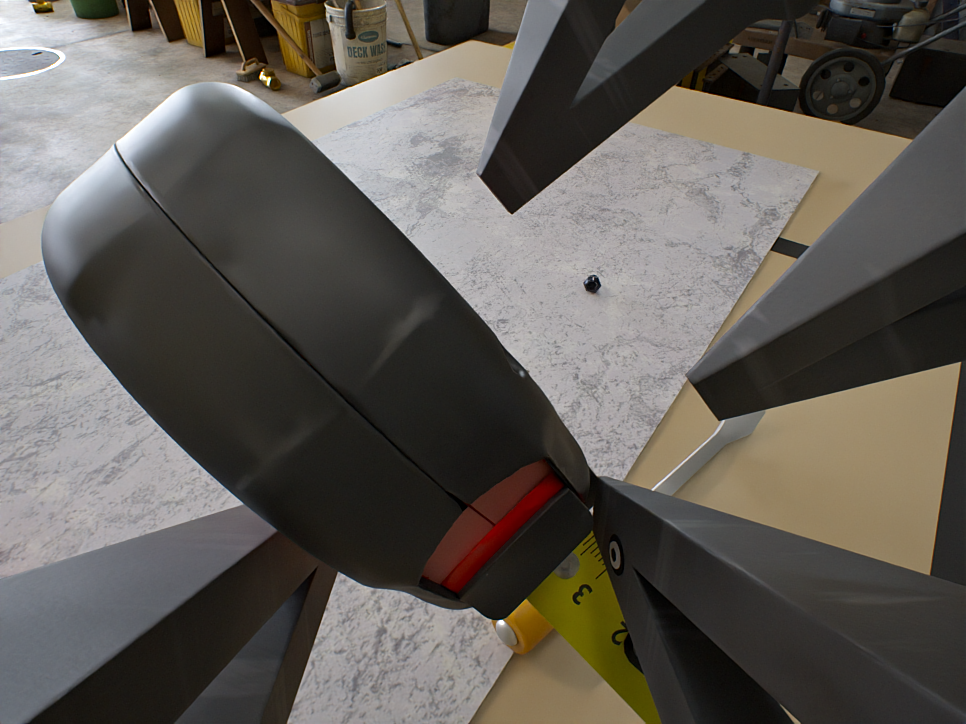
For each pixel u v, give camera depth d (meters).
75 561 0.058
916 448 0.359
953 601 0.053
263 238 0.055
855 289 0.054
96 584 0.053
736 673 0.076
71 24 4.003
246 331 0.054
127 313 0.055
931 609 0.051
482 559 0.073
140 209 0.056
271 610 0.070
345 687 0.253
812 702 0.050
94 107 2.994
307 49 3.282
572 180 0.594
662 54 0.104
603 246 0.508
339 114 0.707
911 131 3.041
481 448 0.061
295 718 0.244
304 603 0.082
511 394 0.061
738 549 0.066
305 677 0.255
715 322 0.437
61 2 4.392
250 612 0.064
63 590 0.052
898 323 0.061
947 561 0.306
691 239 0.520
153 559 0.060
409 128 0.676
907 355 0.063
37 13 4.170
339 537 0.058
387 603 0.280
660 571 0.079
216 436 0.055
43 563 0.290
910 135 3.003
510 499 0.071
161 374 0.055
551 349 0.411
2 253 0.482
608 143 0.660
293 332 0.054
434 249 0.498
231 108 0.059
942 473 0.346
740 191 0.586
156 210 0.056
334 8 3.043
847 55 2.834
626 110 0.107
